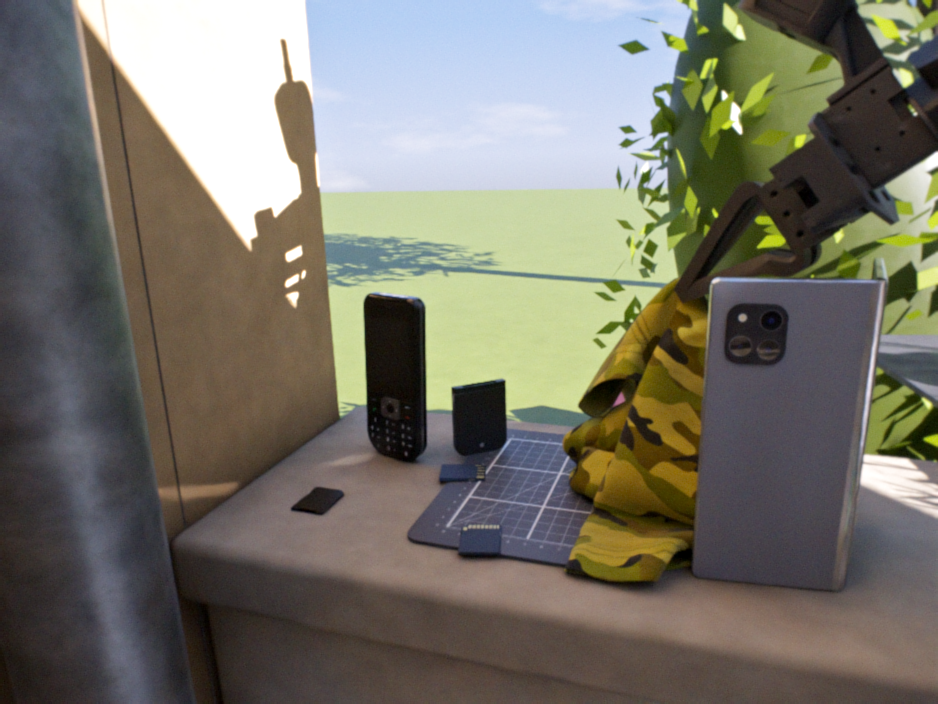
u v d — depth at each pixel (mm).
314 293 575
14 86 229
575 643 345
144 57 390
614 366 423
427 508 445
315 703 454
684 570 375
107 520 277
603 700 379
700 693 329
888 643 314
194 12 425
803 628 327
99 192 264
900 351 662
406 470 506
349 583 384
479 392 511
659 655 331
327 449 547
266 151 502
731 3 1491
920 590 351
